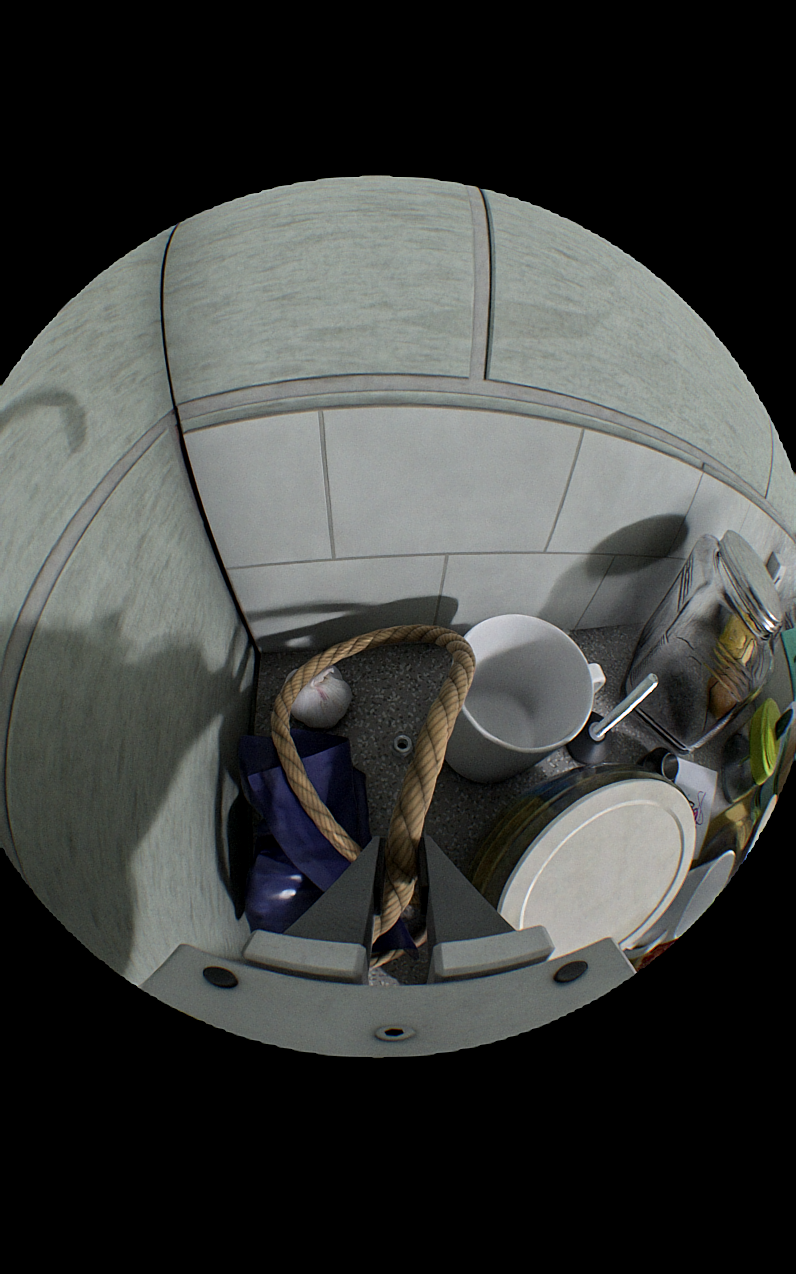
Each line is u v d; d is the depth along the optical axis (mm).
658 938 59
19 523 53
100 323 53
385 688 298
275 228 68
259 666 328
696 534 230
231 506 198
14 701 50
